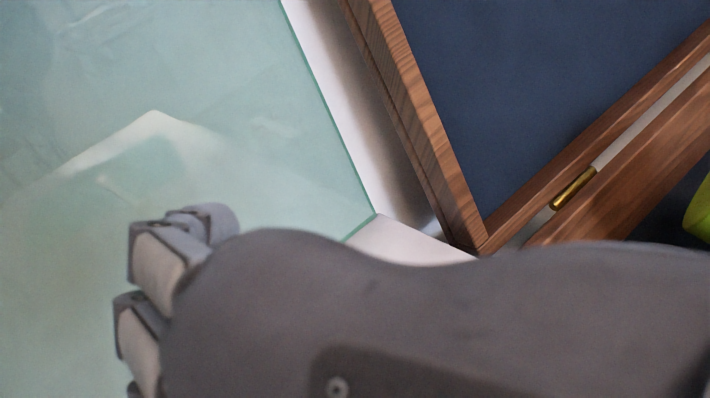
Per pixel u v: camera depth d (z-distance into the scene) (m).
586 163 0.446
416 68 0.346
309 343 0.075
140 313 0.124
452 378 0.063
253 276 0.084
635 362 0.056
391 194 0.470
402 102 0.358
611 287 0.062
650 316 0.058
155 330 0.114
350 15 0.345
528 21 0.414
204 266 0.092
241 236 0.093
